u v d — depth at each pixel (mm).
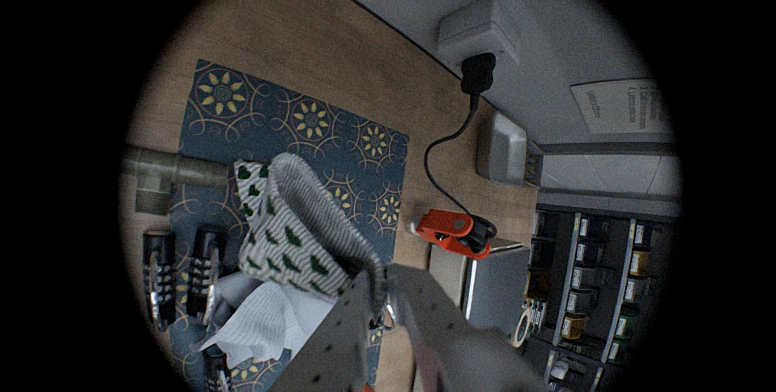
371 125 308
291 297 204
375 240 328
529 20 262
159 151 168
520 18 263
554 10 237
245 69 206
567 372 1733
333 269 101
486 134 464
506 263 423
